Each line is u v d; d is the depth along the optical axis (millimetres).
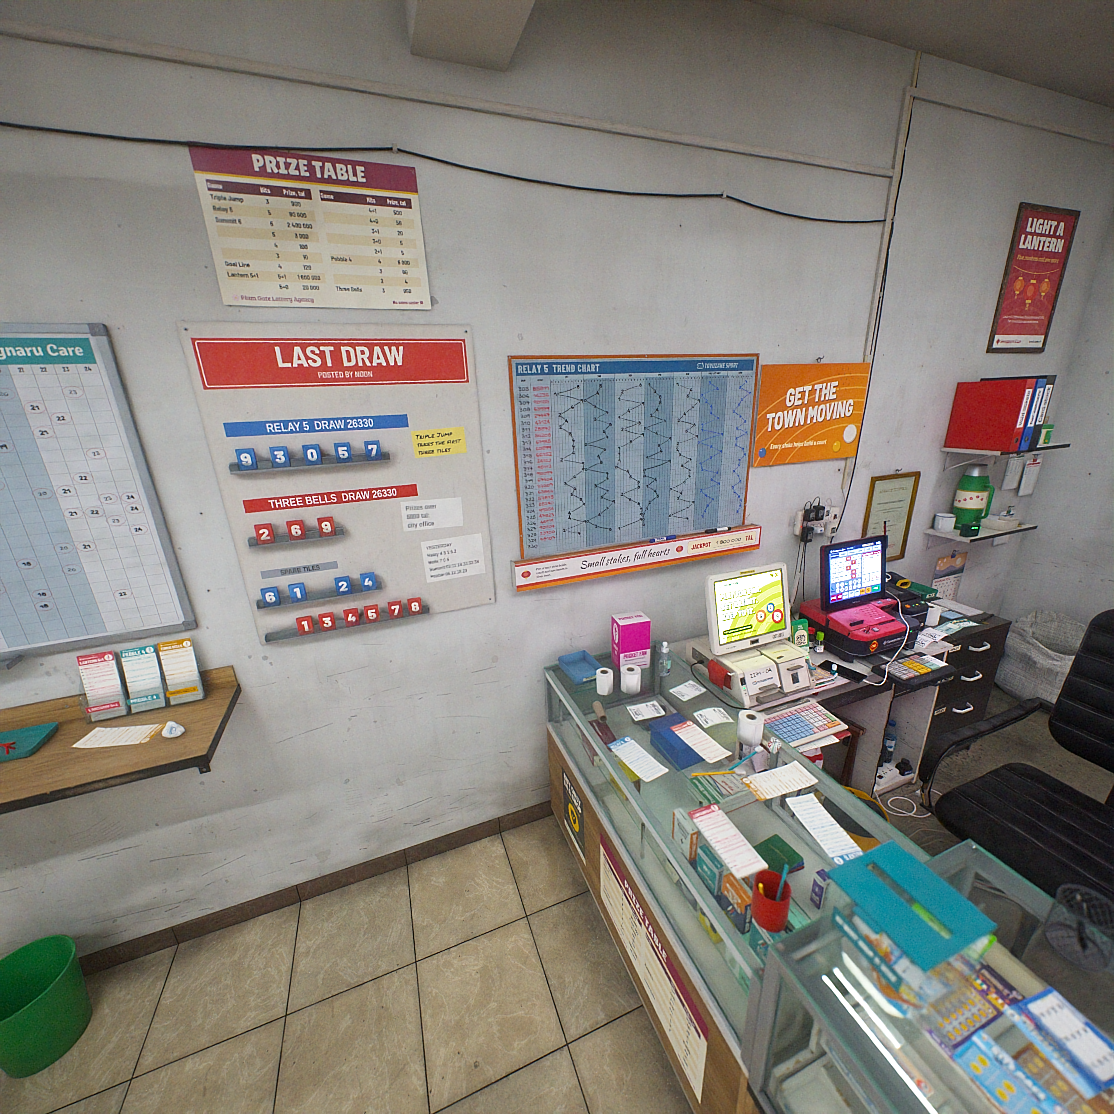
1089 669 1643
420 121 1310
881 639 1911
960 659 2158
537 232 1493
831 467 2220
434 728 1861
